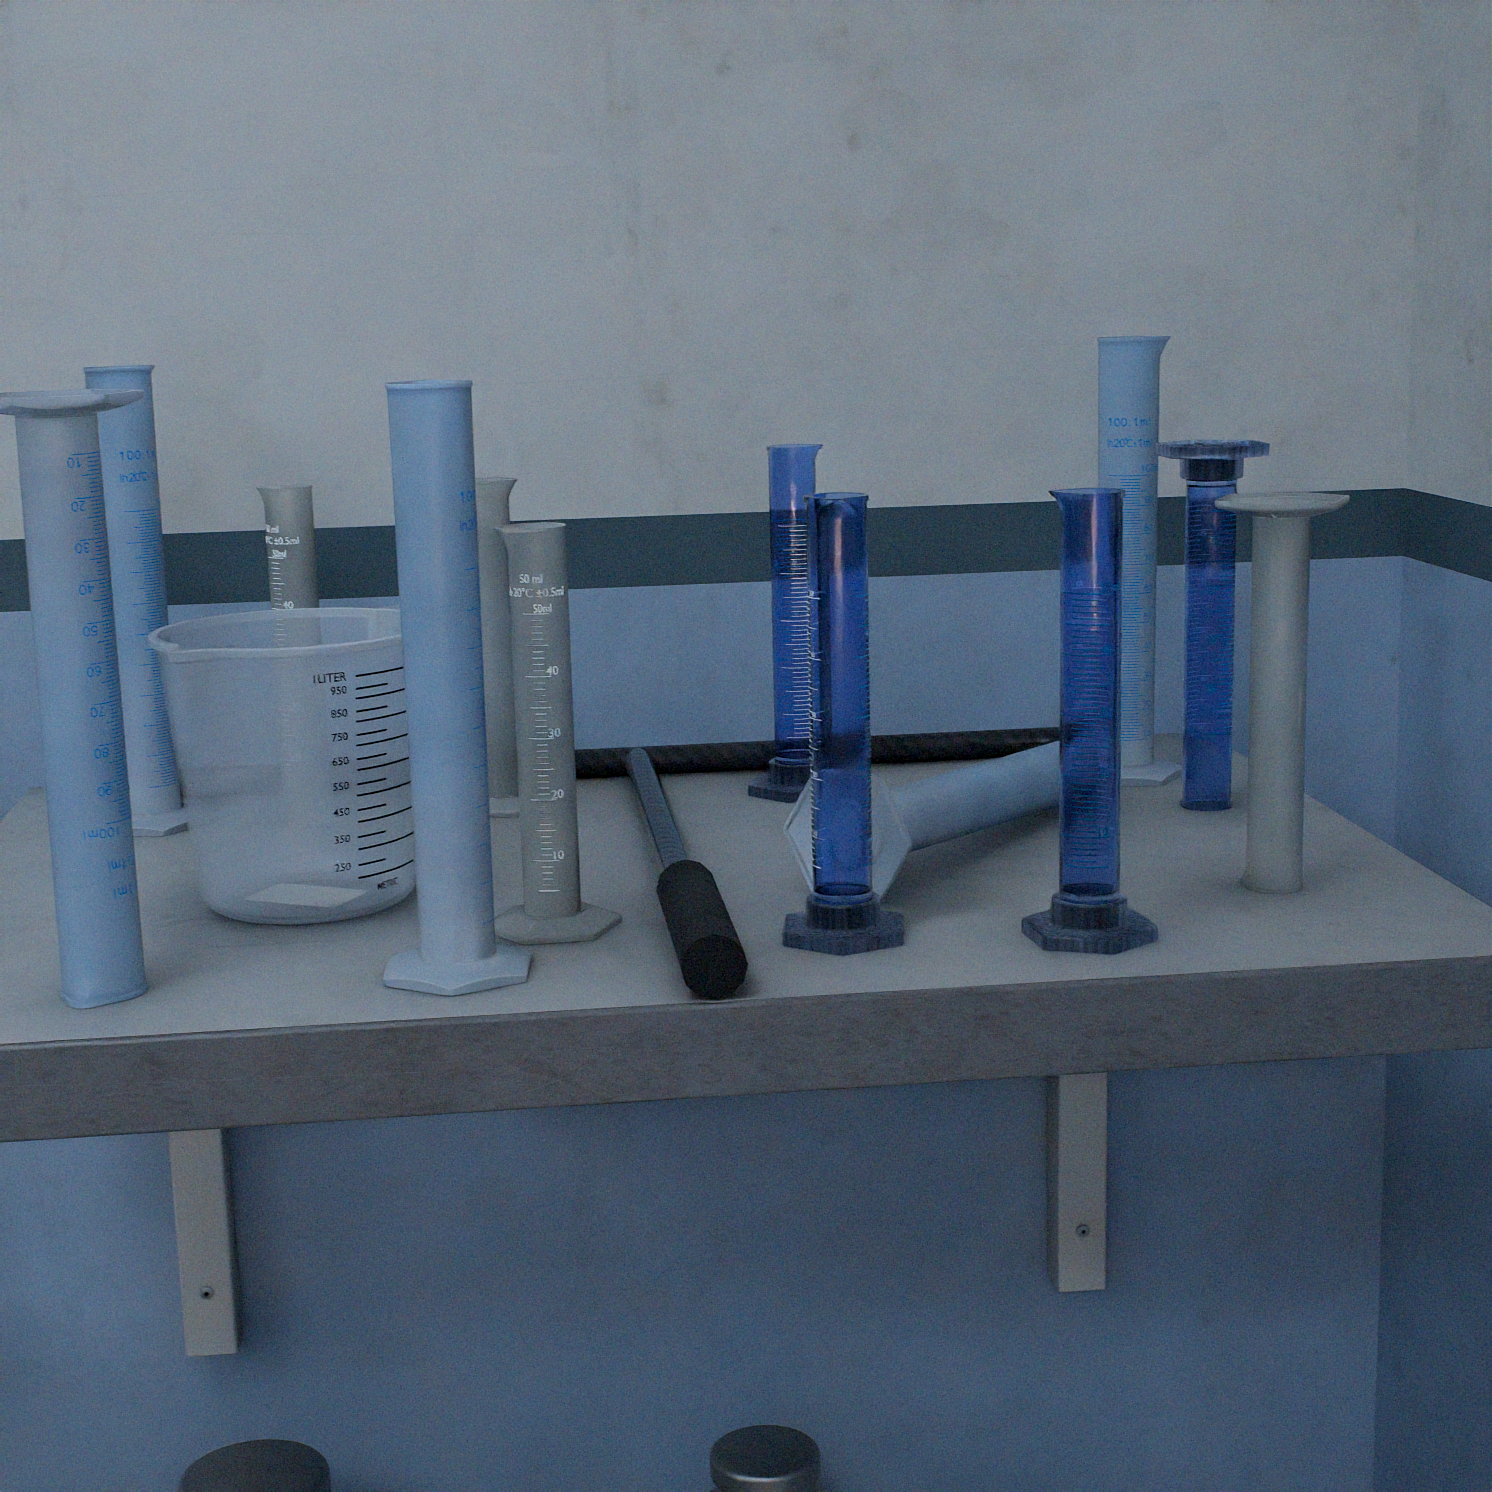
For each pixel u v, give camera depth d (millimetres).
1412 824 1378
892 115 1289
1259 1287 1457
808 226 1296
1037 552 1347
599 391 1301
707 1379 1427
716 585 1330
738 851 1122
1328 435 1354
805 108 1283
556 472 1307
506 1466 1424
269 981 931
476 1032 879
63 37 1232
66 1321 1374
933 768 1297
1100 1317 1449
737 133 1282
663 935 982
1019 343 1322
